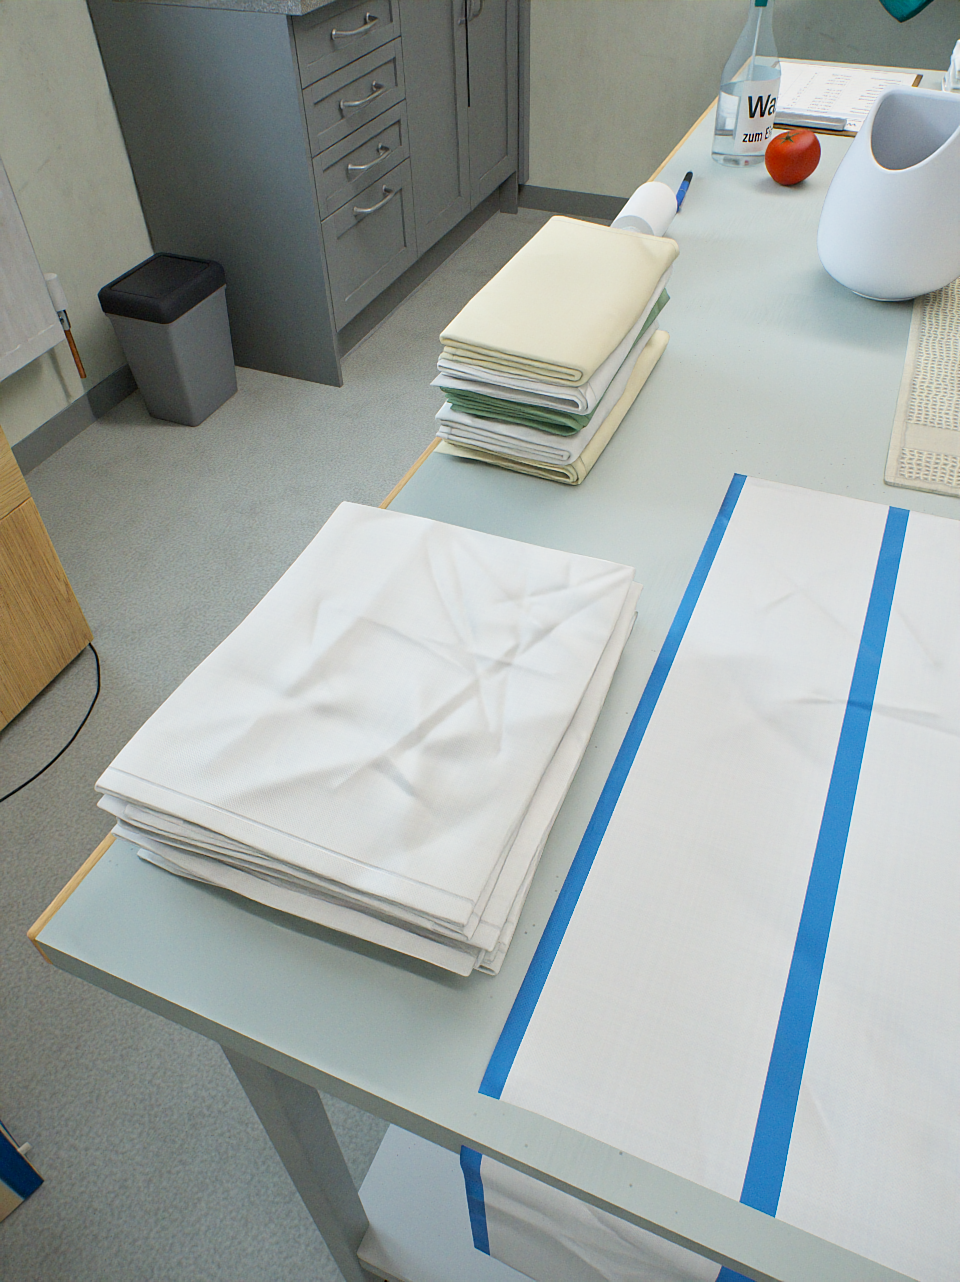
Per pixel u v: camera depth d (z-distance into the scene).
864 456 0.759
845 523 0.698
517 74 3.124
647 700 0.580
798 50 2.825
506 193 3.392
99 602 2.005
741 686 0.587
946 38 2.667
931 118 0.860
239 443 2.420
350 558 0.599
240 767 0.483
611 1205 0.392
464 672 0.527
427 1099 0.420
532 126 3.276
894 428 0.781
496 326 0.698
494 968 0.457
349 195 2.393
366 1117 1.266
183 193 2.387
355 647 0.543
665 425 0.798
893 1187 0.390
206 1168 1.227
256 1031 0.444
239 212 2.358
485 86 2.950
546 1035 0.437
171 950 0.473
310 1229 1.175
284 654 0.540
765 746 0.554
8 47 2.007
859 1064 0.425
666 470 0.752
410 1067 0.430
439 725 0.500
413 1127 0.432
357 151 2.388
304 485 2.285
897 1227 0.379
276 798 0.469
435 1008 0.449
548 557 0.596
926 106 0.854
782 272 0.999
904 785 0.532
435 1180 1.013
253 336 2.604
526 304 0.722
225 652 0.542
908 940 0.467
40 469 2.360
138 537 2.158
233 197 2.336
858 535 0.688
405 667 0.532
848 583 0.652
